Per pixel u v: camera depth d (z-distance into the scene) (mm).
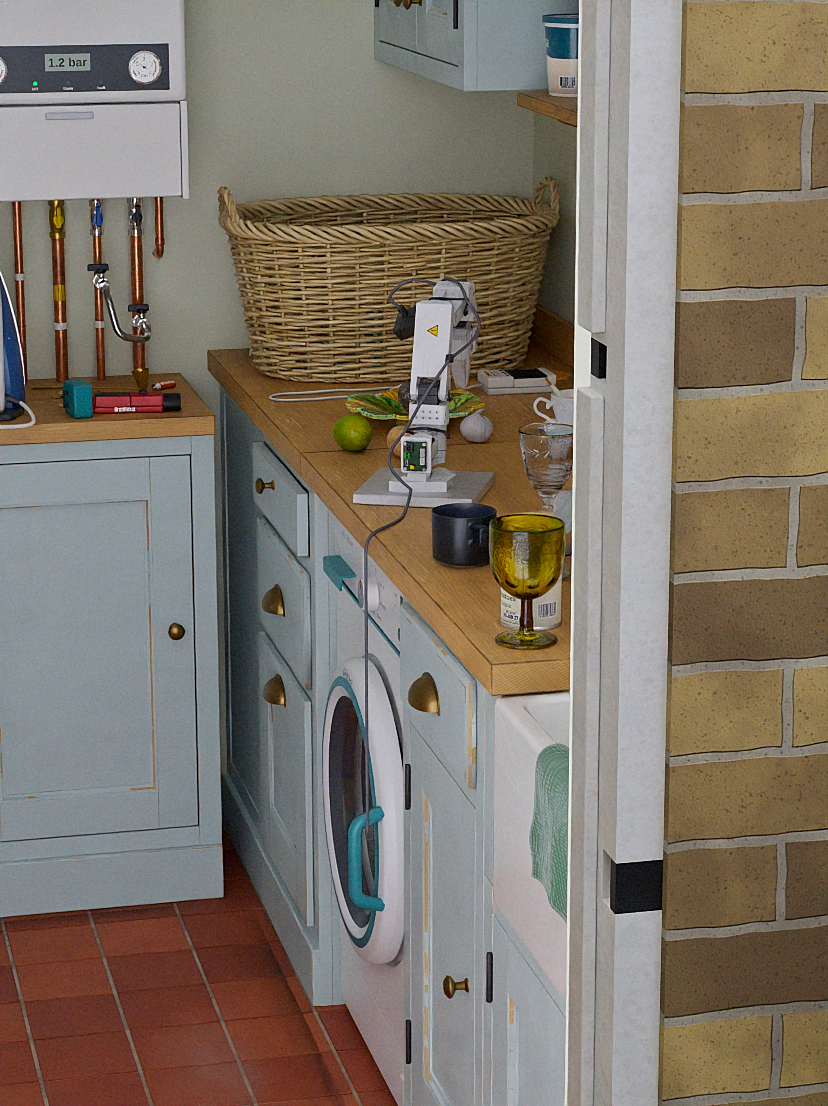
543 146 5083
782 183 2125
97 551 4763
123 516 4758
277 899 4757
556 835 2927
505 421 4474
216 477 5164
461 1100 3550
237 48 4979
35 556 4740
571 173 4919
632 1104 2305
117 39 4629
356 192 5093
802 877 2276
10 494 4693
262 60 4994
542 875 3012
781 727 2238
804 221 2136
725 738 2229
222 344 5105
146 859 4897
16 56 4597
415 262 4700
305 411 4553
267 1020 4443
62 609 4774
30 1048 4343
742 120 2105
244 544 4972
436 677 3484
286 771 4621
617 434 2173
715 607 2199
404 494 3917
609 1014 2291
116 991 4559
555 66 4311
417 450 3904
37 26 4594
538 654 3211
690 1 2073
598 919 2306
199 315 5082
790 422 2175
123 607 4798
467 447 4286
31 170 4650
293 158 5051
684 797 2233
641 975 2277
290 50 5001
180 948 4728
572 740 2306
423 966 3726
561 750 2990
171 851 4904
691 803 2236
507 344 4853
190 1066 4285
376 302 5077
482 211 5157
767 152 2116
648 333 2142
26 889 4859
